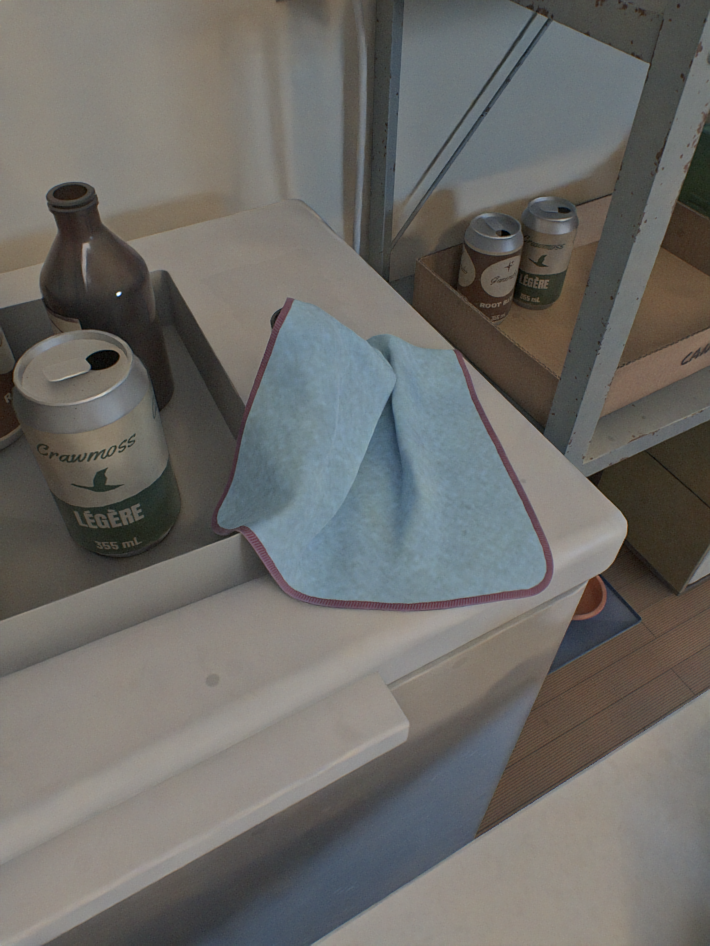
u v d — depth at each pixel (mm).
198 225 688
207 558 385
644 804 408
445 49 813
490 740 643
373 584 419
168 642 396
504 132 930
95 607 372
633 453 789
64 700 373
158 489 403
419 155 889
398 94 790
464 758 640
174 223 791
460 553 435
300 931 778
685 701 1270
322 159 828
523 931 367
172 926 545
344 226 904
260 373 436
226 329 581
